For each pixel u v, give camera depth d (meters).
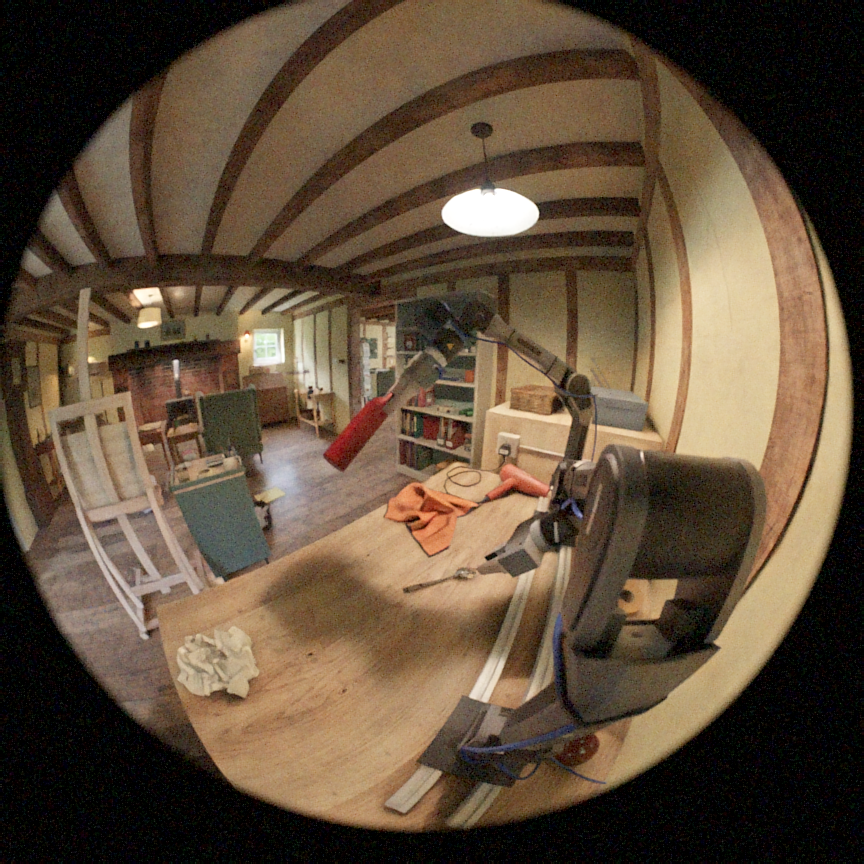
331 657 0.276
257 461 2.809
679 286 0.460
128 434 0.633
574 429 0.528
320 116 0.437
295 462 2.891
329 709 0.171
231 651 0.207
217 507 1.016
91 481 0.428
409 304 2.446
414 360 0.546
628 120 0.254
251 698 0.141
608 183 0.674
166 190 0.454
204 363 3.901
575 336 1.665
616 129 0.329
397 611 0.400
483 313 0.477
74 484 0.326
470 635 0.340
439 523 0.694
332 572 0.490
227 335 3.656
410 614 0.394
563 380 0.494
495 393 2.192
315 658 0.266
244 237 1.269
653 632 0.050
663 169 0.278
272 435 3.810
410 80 0.318
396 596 0.440
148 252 0.779
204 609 0.281
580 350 1.667
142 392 2.850
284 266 1.905
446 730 0.139
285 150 0.578
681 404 0.473
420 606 0.415
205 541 0.939
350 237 1.448
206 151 0.380
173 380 3.397
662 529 0.053
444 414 2.245
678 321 0.510
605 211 0.827
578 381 0.474
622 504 0.063
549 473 0.892
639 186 0.578
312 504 2.065
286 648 0.271
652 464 0.068
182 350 2.994
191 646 0.172
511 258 1.852
